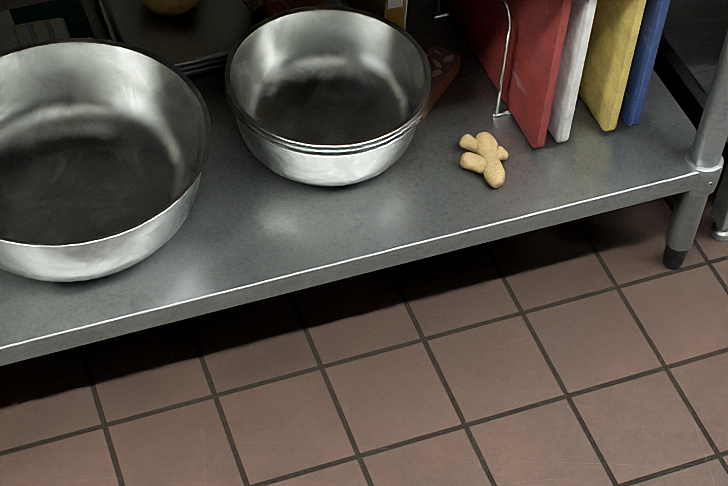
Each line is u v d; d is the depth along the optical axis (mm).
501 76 1959
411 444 1920
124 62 1897
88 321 1756
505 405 1967
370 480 1881
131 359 1992
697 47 2164
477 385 1987
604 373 2009
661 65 2434
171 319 1798
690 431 1952
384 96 1992
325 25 1985
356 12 1968
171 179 1893
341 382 1981
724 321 2078
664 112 2039
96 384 1962
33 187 1894
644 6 1821
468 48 2111
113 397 1950
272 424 1932
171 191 1881
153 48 2054
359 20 1973
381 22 1959
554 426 1948
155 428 1920
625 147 1990
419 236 1868
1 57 1864
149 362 1990
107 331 1771
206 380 1974
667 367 2020
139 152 1928
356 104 1994
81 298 1779
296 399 1960
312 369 1994
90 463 1881
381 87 1998
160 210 1700
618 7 1866
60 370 1975
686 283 2122
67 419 1924
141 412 1936
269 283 1813
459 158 1963
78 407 1937
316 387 1974
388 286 2096
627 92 1979
